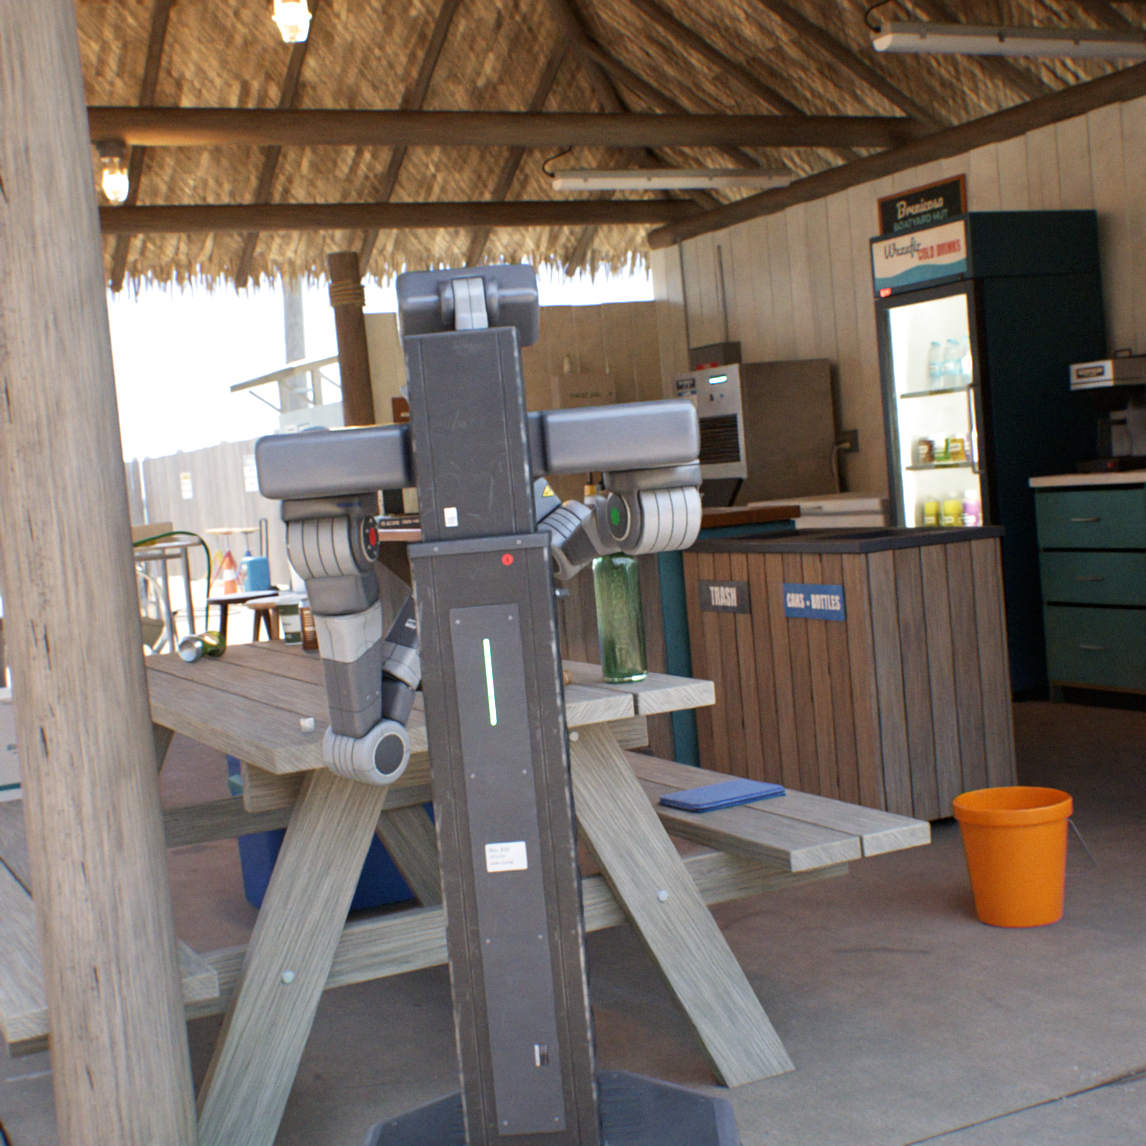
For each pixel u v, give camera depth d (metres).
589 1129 2.011
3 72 2.151
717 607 5.319
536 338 2.202
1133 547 6.273
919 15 7.720
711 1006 2.954
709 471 8.882
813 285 8.949
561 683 1.996
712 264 9.824
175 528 24.051
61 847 2.222
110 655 2.230
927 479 7.393
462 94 9.331
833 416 8.919
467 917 1.996
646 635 5.602
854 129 8.201
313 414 17.031
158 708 3.078
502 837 1.986
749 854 2.918
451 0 8.581
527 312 2.157
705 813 3.154
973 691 4.793
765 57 8.643
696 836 3.079
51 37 2.181
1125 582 6.328
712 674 5.401
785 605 4.970
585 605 5.981
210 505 22.147
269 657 3.782
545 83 9.318
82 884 2.222
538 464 2.069
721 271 9.666
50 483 2.188
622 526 2.174
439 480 1.975
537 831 1.984
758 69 8.773
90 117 6.634
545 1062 2.004
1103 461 6.511
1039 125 7.512
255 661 3.719
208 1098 2.569
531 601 1.967
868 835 2.869
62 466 2.191
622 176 7.688
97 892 2.226
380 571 7.865
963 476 7.479
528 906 1.991
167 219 9.005
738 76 8.734
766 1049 3.006
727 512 5.584
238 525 21.014
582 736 2.831
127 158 8.977
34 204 2.167
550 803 1.984
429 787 4.171
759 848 2.886
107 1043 2.237
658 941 2.905
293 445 2.056
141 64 8.436
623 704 2.663
